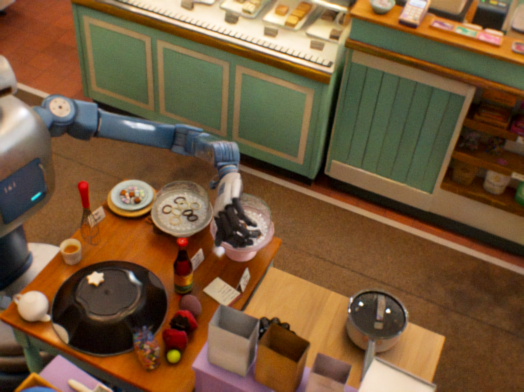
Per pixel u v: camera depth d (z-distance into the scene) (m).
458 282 3.224
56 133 2.280
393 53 2.914
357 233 3.409
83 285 2.044
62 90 4.096
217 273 2.203
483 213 3.263
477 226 3.329
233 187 1.956
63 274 2.161
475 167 3.210
